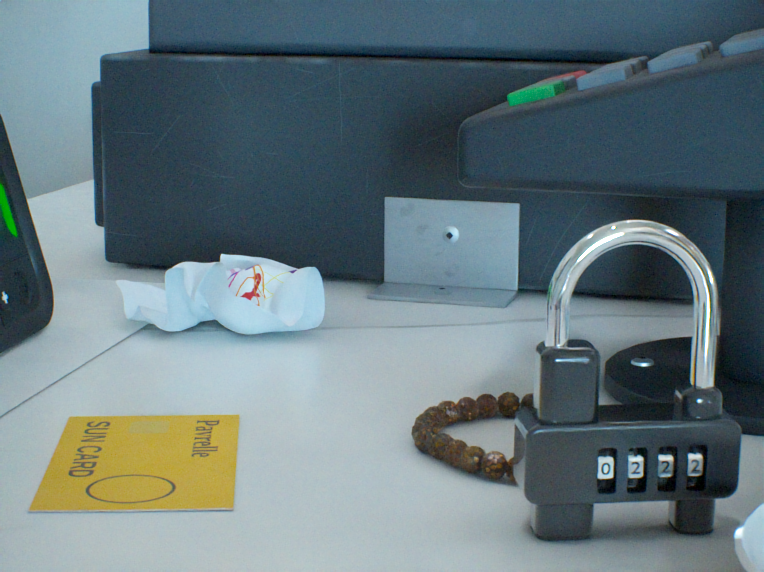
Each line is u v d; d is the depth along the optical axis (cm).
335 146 67.2
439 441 43.9
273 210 68.6
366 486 42.0
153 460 43.9
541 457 37.2
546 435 37.1
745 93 45.6
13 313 56.9
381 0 66.5
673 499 37.8
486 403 48.0
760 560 33.4
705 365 37.8
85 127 238.5
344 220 67.8
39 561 36.4
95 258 73.8
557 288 37.0
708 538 38.1
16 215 59.0
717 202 63.1
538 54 65.3
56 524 38.8
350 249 68.0
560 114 47.3
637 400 49.0
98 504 40.2
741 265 49.7
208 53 69.8
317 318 59.1
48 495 40.8
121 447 45.0
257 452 44.8
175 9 69.3
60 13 235.8
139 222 70.6
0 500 40.5
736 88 45.7
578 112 47.2
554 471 37.3
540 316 62.2
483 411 48.0
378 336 58.8
